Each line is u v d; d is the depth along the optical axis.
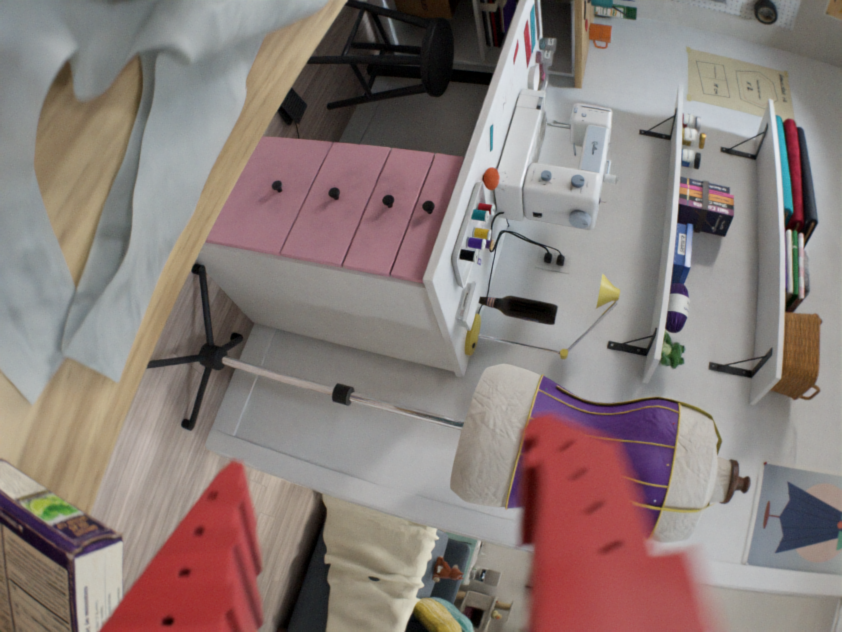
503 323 1.878
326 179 1.521
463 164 1.409
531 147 1.673
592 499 0.082
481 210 1.449
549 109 2.246
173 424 1.680
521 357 1.816
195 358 1.603
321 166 1.555
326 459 1.781
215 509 0.085
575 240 1.963
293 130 2.005
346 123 2.374
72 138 0.199
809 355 1.417
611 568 0.054
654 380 1.701
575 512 0.079
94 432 0.242
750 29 2.212
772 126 1.751
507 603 6.096
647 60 2.295
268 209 1.513
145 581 0.067
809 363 1.407
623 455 1.231
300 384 1.565
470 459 1.291
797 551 1.362
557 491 0.085
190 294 1.661
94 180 0.217
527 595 6.097
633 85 2.239
